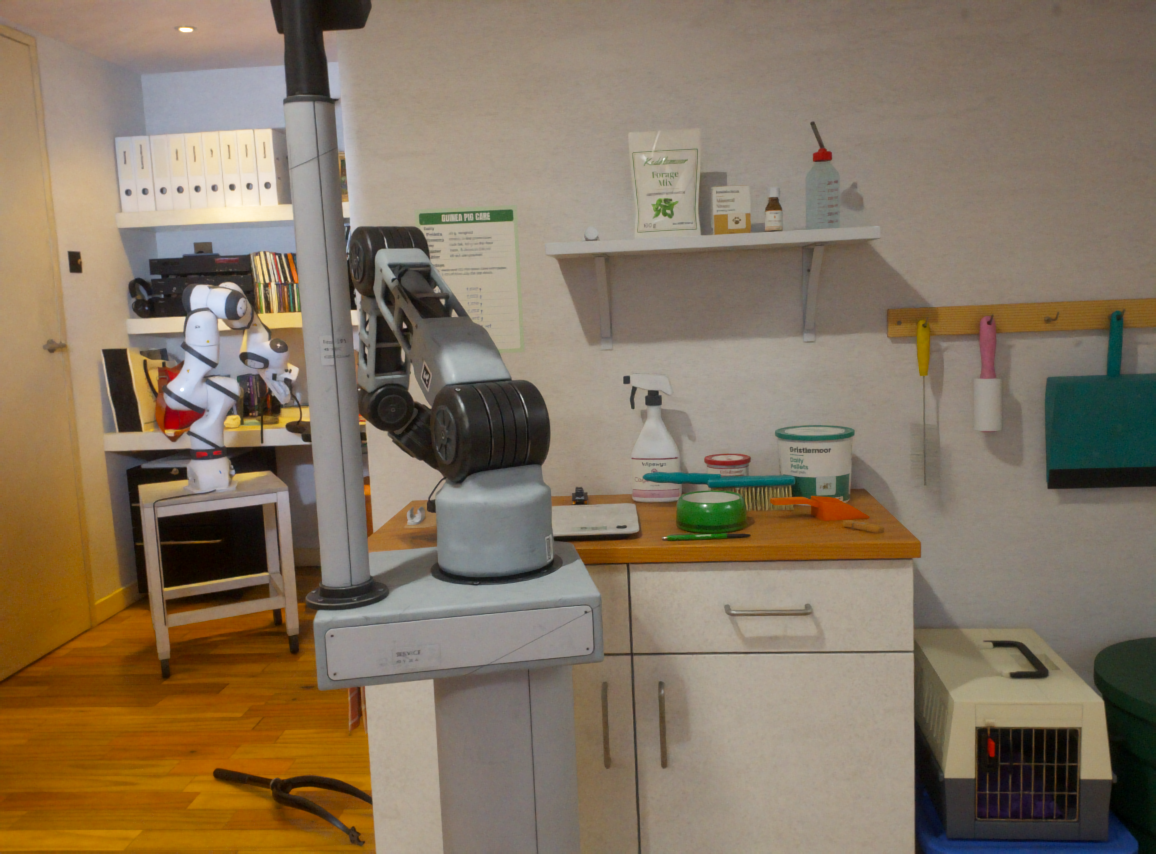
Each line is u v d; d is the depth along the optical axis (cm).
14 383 355.8
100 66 419.9
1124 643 197.9
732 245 179.8
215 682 335.9
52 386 378.1
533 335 204.6
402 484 210.8
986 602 205.4
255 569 442.7
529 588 112.9
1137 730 175.3
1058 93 191.4
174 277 464.6
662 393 204.4
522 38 197.0
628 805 170.3
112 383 411.4
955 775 169.3
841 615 163.4
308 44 103.1
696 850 170.5
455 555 117.0
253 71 449.4
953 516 203.6
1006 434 200.6
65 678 345.7
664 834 170.6
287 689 326.7
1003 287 196.9
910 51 192.3
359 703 190.1
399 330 134.7
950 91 192.7
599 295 196.8
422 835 173.7
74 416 391.4
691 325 202.1
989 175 194.3
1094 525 201.8
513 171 200.5
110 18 364.8
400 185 202.5
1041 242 195.3
